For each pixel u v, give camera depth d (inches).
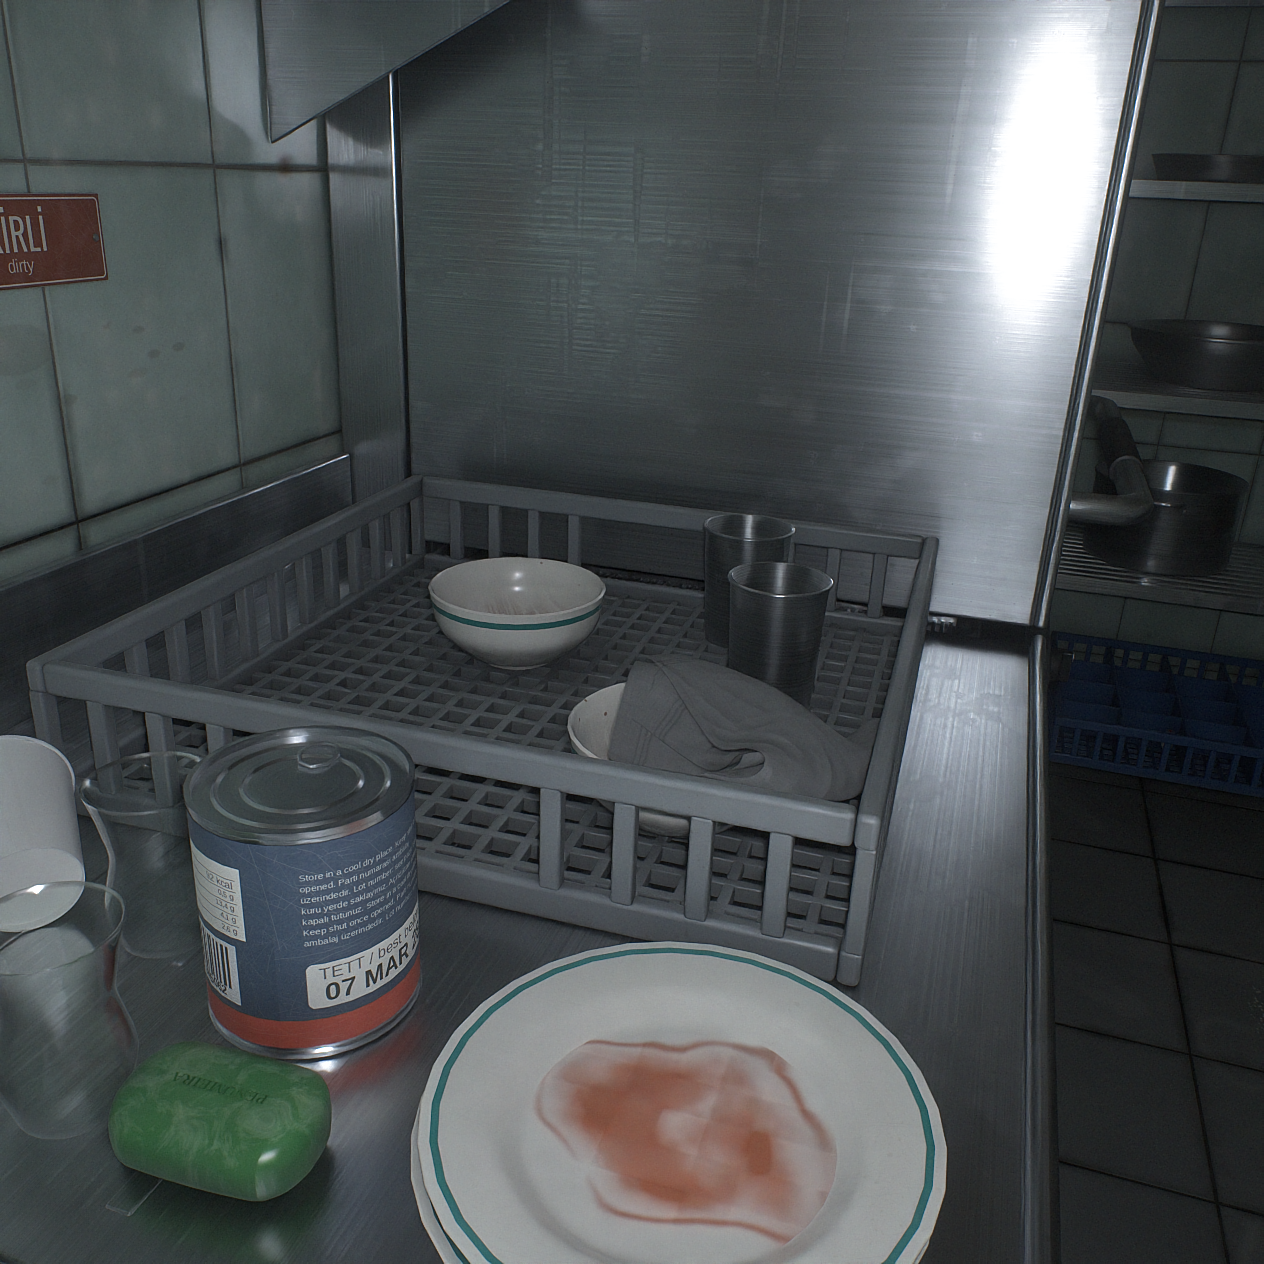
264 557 34.57
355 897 19.87
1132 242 94.43
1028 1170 18.66
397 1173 18.45
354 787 20.69
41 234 31.10
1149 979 78.59
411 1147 17.87
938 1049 21.58
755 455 41.68
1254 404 81.00
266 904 19.42
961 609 41.27
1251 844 95.48
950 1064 21.22
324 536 37.64
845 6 35.90
